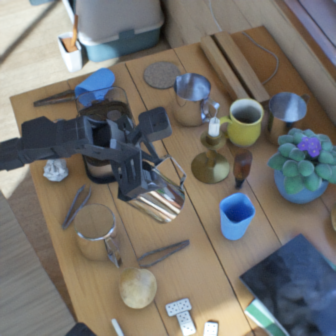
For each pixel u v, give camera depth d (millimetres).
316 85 1460
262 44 1591
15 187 2220
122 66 1546
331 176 1211
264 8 1600
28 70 2565
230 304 1174
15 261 1340
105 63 2581
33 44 2659
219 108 1357
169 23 2543
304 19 1360
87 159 1283
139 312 1166
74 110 1463
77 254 1241
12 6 2819
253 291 1165
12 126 2388
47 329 1247
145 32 2523
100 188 1333
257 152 1386
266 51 1575
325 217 1284
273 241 1253
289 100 1379
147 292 1140
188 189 1330
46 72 2556
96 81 1440
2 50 2642
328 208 1297
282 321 1128
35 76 2544
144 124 952
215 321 1153
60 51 2629
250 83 1461
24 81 2528
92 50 2507
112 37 2456
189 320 1147
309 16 1366
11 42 2671
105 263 1228
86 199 1309
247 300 1178
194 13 2183
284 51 1572
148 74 1520
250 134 1343
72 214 1296
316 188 1197
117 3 2353
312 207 1299
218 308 1169
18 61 2599
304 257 1206
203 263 1226
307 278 1179
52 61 2594
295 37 1483
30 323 1255
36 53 2625
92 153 944
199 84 1418
